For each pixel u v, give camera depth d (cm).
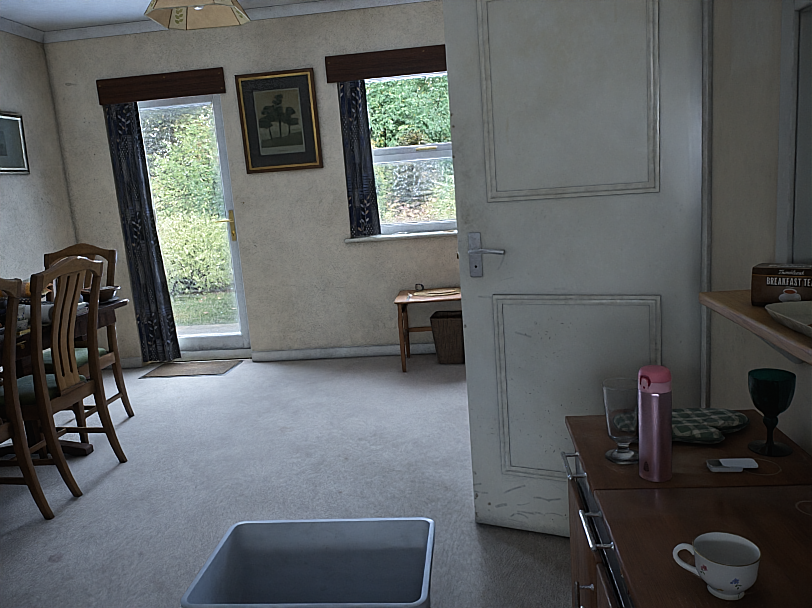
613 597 109.1
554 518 229.1
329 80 454.3
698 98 185.1
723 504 108.1
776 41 140.0
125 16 441.9
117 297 356.6
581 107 198.7
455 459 299.9
